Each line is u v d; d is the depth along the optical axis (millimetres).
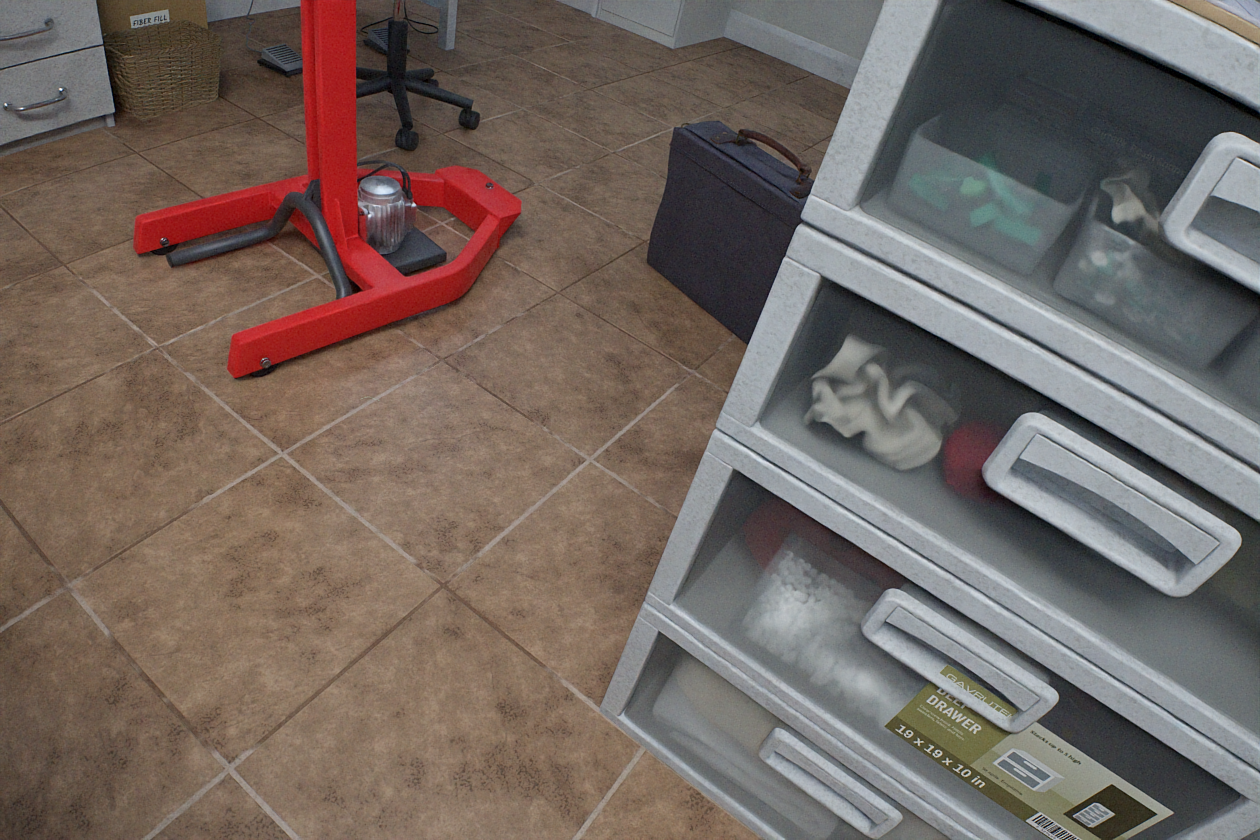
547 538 1091
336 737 833
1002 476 458
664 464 1247
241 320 1303
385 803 793
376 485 1101
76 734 769
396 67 1893
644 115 2340
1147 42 310
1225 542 390
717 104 2545
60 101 1565
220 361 1221
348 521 1047
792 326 497
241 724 821
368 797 794
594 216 1807
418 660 920
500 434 1224
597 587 1047
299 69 2094
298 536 1013
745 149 1460
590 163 2014
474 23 2706
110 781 744
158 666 846
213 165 1661
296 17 2455
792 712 697
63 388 1113
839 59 2978
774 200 1362
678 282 1631
